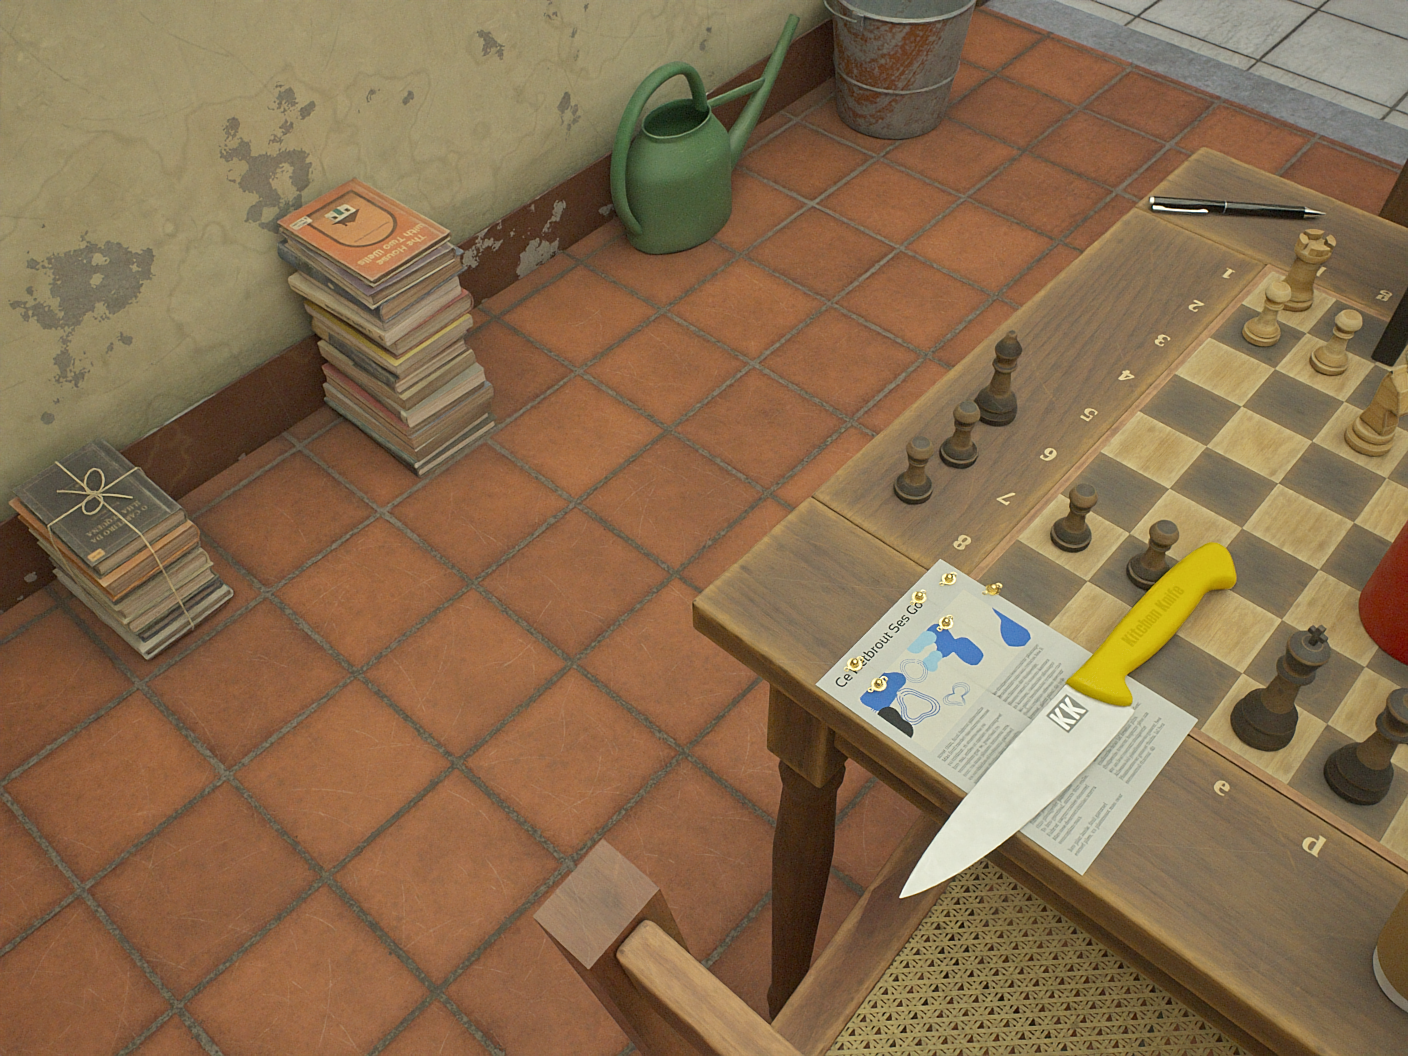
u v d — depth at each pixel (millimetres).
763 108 2445
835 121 2468
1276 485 828
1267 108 2478
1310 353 910
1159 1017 1334
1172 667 735
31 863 1465
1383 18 2701
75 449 1664
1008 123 2456
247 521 1807
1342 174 2330
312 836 1483
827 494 827
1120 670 716
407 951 1391
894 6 2453
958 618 759
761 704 1595
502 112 1936
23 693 1619
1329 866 653
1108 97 2512
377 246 1650
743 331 2064
